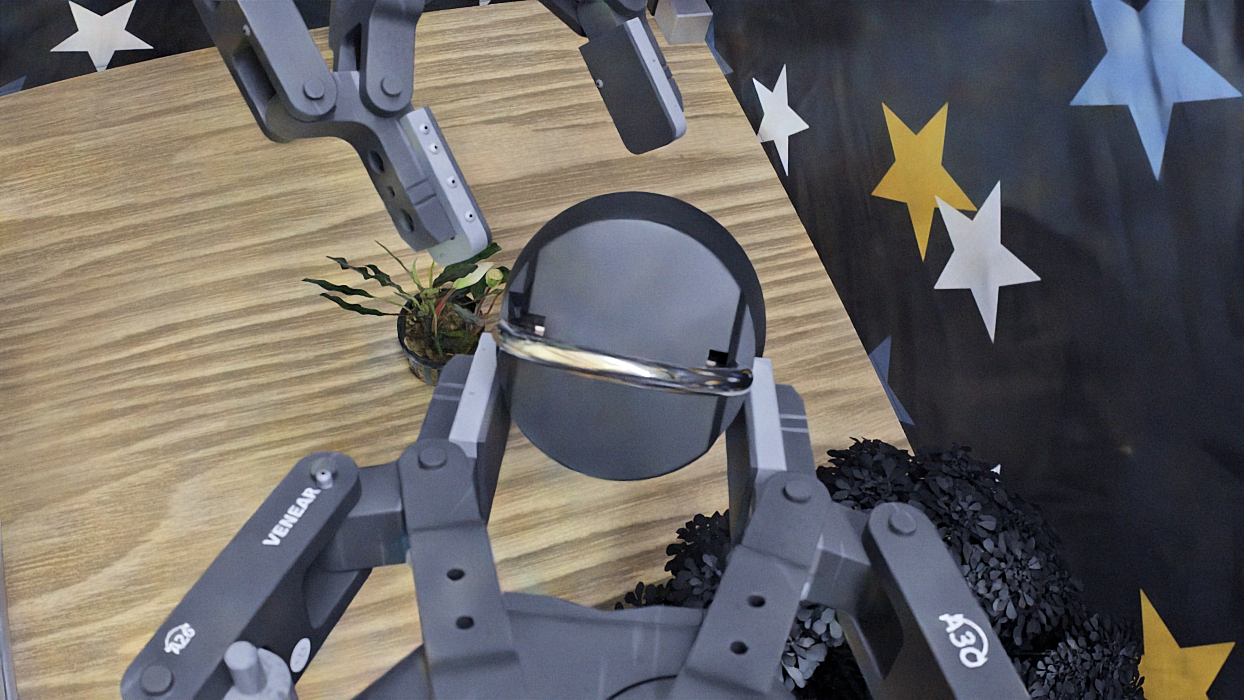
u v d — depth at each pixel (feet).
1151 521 1.353
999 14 1.456
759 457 0.529
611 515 1.832
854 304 2.146
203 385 1.807
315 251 2.013
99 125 2.084
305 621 0.454
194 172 2.063
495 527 1.778
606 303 0.547
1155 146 1.205
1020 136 1.489
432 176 0.677
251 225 2.018
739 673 0.380
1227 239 1.113
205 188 2.046
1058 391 1.532
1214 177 1.111
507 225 2.138
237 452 1.752
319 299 1.956
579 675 0.396
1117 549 1.441
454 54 2.390
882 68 1.826
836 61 1.982
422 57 2.366
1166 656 1.343
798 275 2.216
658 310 0.546
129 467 1.689
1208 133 1.103
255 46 0.592
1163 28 1.129
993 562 1.056
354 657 1.602
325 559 0.498
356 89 0.647
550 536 1.789
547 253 0.545
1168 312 1.251
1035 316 1.555
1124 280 1.329
